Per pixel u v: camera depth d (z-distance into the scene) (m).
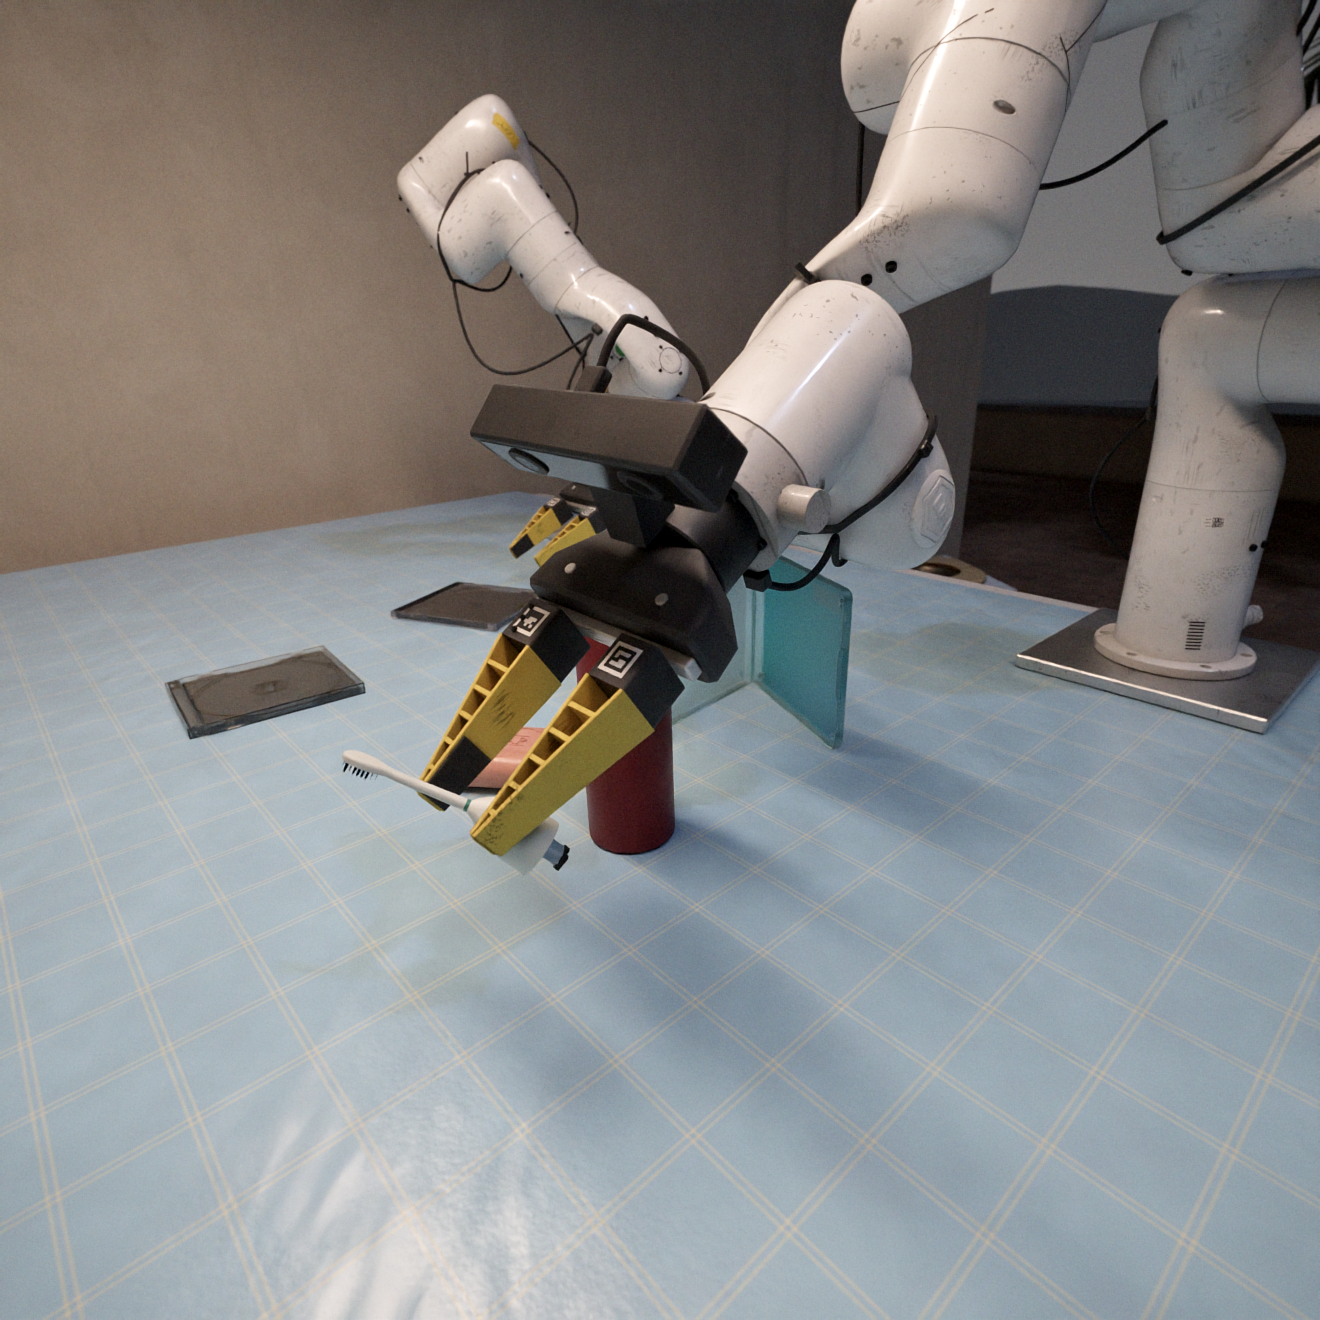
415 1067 0.341
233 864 0.480
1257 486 0.615
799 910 0.429
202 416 1.445
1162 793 0.527
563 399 0.302
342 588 1.027
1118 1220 0.275
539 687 0.349
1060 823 0.498
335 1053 0.349
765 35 2.043
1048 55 0.376
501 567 1.103
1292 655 0.708
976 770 0.561
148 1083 0.337
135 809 0.541
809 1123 0.313
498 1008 0.371
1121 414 6.058
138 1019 0.370
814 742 0.606
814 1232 0.274
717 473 0.269
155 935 0.423
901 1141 0.305
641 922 0.423
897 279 0.434
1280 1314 0.247
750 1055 0.343
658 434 0.264
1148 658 0.684
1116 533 4.689
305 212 1.466
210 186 1.361
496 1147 0.306
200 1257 0.271
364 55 1.460
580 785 0.310
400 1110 0.322
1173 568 0.656
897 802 0.525
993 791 0.535
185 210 1.347
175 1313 0.256
